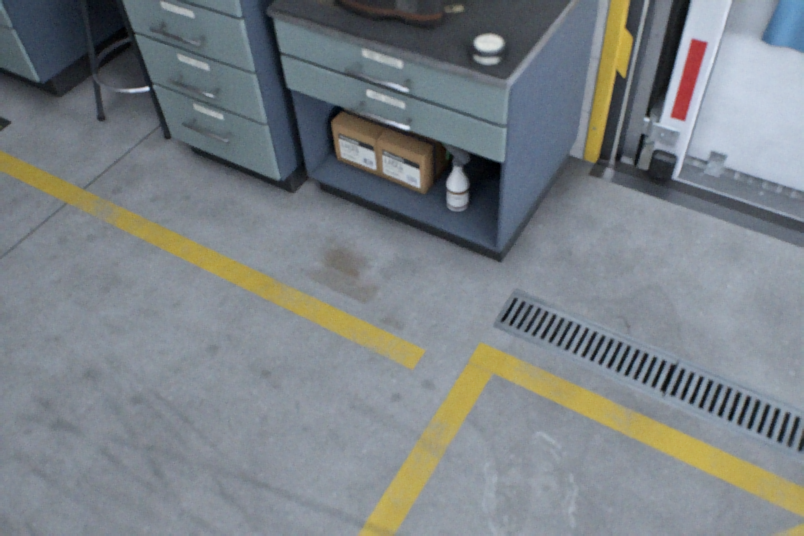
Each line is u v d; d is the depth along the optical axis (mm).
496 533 1806
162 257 2432
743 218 2412
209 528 1849
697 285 2251
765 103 2311
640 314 2194
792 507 1809
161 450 1991
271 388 2096
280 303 2286
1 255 2473
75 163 2750
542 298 2249
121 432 2032
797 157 2377
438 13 1881
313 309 2265
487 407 2024
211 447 1990
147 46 2335
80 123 2898
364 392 2073
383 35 1900
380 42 1888
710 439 1933
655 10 2206
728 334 2134
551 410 2009
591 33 2226
